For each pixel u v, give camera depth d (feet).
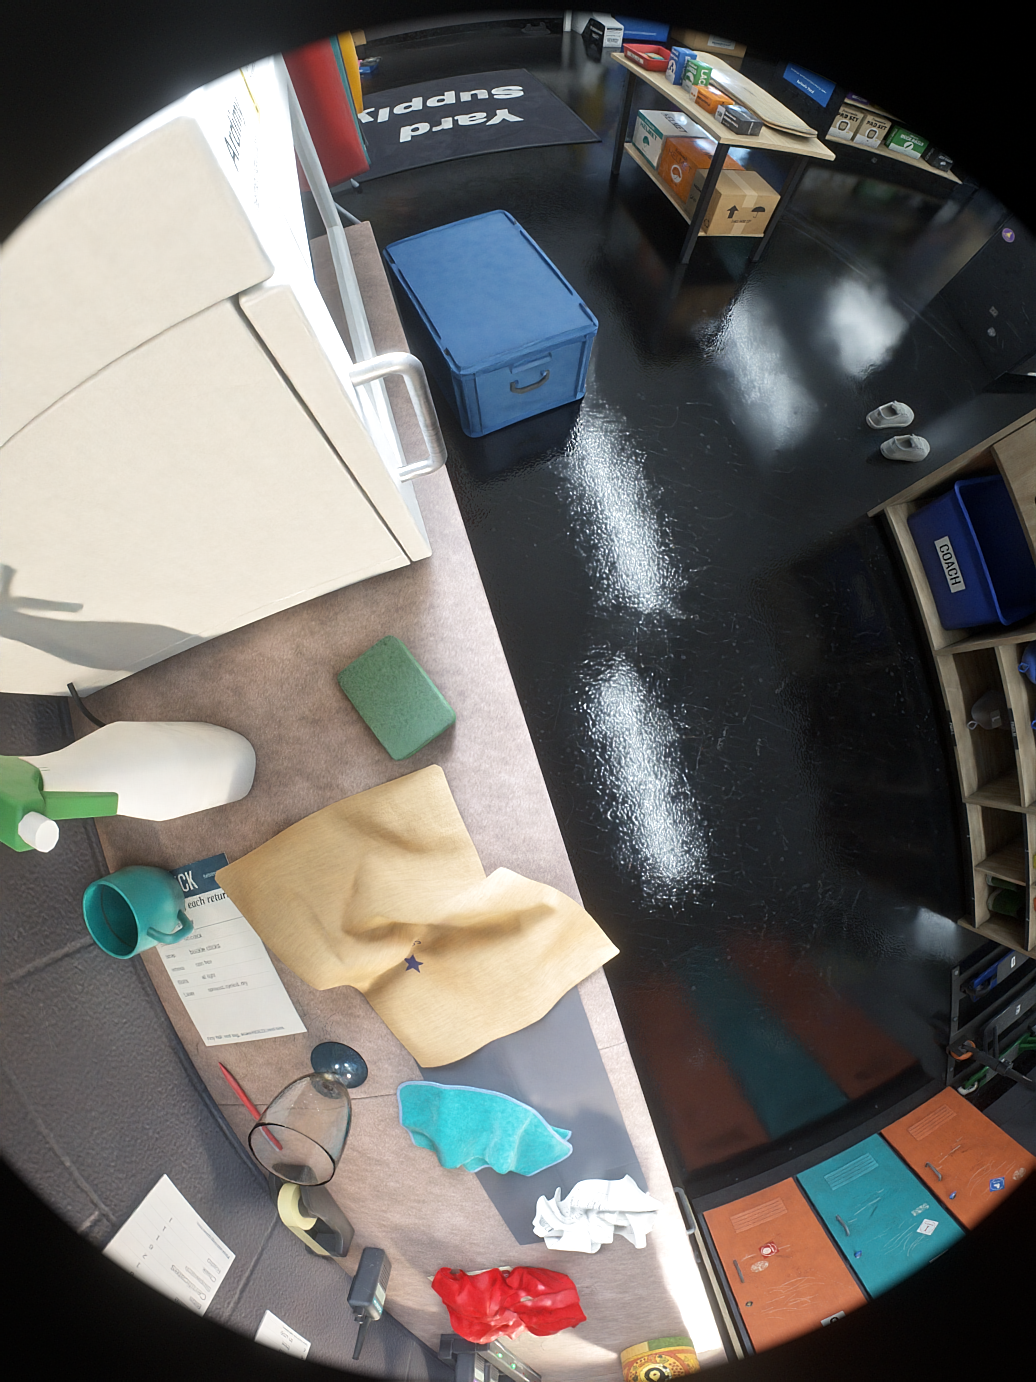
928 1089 4.202
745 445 4.563
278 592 1.329
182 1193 1.018
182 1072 1.393
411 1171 1.446
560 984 1.457
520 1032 1.466
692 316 4.623
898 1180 3.059
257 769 1.501
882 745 4.460
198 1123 1.313
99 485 0.593
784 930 4.393
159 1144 1.080
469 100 4.798
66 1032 0.992
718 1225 3.610
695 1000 4.367
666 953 4.386
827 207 4.751
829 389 4.600
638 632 4.490
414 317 4.127
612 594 4.501
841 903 4.402
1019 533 3.474
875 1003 4.357
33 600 0.772
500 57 4.926
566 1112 1.456
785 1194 3.681
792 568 4.518
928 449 4.426
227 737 1.390
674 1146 4.295
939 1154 3.057
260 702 1.509
